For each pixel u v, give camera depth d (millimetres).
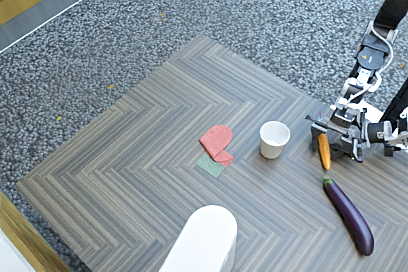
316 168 995
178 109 1124
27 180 1005
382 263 852
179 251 671
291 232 900
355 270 845
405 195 943
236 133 1067
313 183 971
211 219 694
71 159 1037
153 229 916
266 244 886
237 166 1006
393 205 929
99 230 920
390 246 872
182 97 1150
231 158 1013
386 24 968
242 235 900
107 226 925
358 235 853
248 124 1083
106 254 886
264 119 1092
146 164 1020
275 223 914
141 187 981
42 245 1318
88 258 882
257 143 1046
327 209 930
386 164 995
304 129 1067
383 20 963
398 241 878
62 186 991
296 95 1138
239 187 971
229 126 1082
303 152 1024
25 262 518
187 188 975
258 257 870
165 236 905
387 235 887
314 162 1006
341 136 975
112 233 914
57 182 999
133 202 958
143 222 927
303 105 1115
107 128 1093
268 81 1174
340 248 875
